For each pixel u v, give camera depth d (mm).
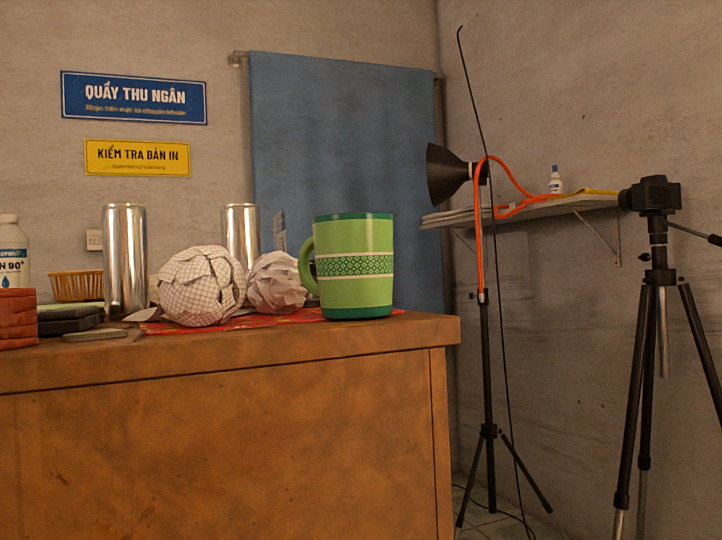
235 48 2081
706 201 1293
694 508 1349
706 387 1311
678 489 1391
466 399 2338
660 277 1227
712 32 1258
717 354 1282
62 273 1307
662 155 1401
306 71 2096
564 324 1764
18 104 1793
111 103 1901
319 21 2217
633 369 1215
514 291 2002
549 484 1859
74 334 476
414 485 527
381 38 2325
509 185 2004
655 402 1449
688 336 1352
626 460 1188
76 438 415
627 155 1505
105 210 704
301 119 2079
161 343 442
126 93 1921
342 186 2127
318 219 560
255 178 2006
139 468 432
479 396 2243
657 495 1451
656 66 1405
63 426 412
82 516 415
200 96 2020
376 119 2206
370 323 520
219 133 2049
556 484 1825
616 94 1530
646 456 1390
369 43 2302
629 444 1191
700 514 1334
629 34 1478
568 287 1741
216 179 2040
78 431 416
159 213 1958
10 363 400
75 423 415
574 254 1711
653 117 1421
